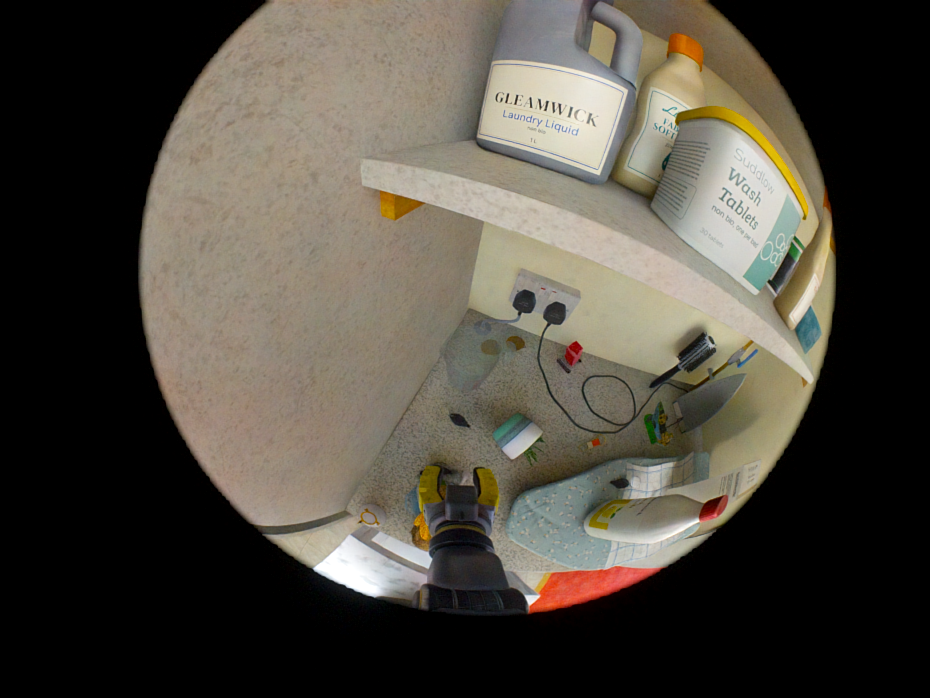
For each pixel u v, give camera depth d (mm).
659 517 72
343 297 129
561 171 143
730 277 85
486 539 65
